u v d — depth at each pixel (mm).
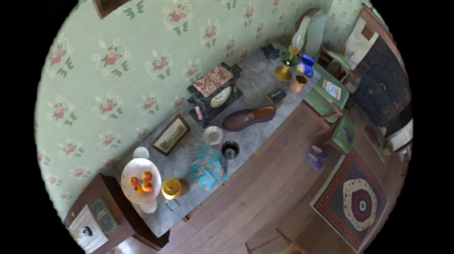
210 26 613
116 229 568
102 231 551
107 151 666
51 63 208
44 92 229
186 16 492
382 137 1581
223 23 651
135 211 749
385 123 1460
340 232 1249
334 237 1240
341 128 1481
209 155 795
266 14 813
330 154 1617
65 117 366
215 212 1429
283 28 1110
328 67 1890
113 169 761
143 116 721
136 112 664
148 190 632
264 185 1522
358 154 1592
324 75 1490
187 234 1339
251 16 741
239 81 960
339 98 1380
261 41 1031
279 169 1578
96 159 629
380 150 1581
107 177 743
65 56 252
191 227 1369
